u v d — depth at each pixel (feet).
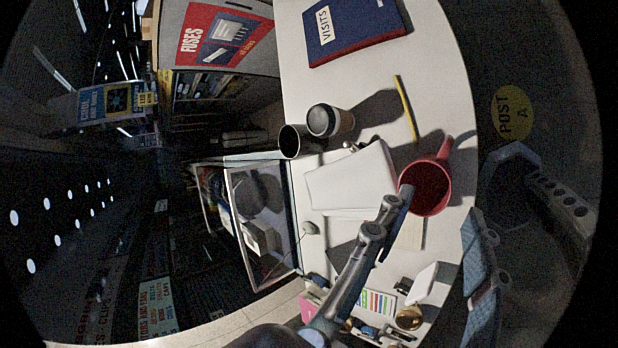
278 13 1.618
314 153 1.387
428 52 0.703
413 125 0.876
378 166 0.832
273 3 1.654
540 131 0.916
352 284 0.177
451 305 2.407
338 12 1.031
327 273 1.644
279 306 2.097
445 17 0.535
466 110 0.618
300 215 1.849
